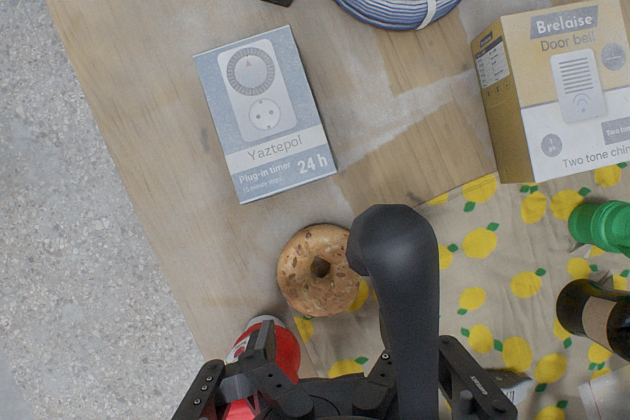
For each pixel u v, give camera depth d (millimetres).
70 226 1094
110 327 1105
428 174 342
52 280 1095
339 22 336
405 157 341
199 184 335
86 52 328
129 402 1112
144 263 1105
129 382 1111
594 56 290
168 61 331
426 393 53
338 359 342
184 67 332
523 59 288
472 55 342
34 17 1076
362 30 337
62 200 1091
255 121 277
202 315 337
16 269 1090
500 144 329
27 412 1101
